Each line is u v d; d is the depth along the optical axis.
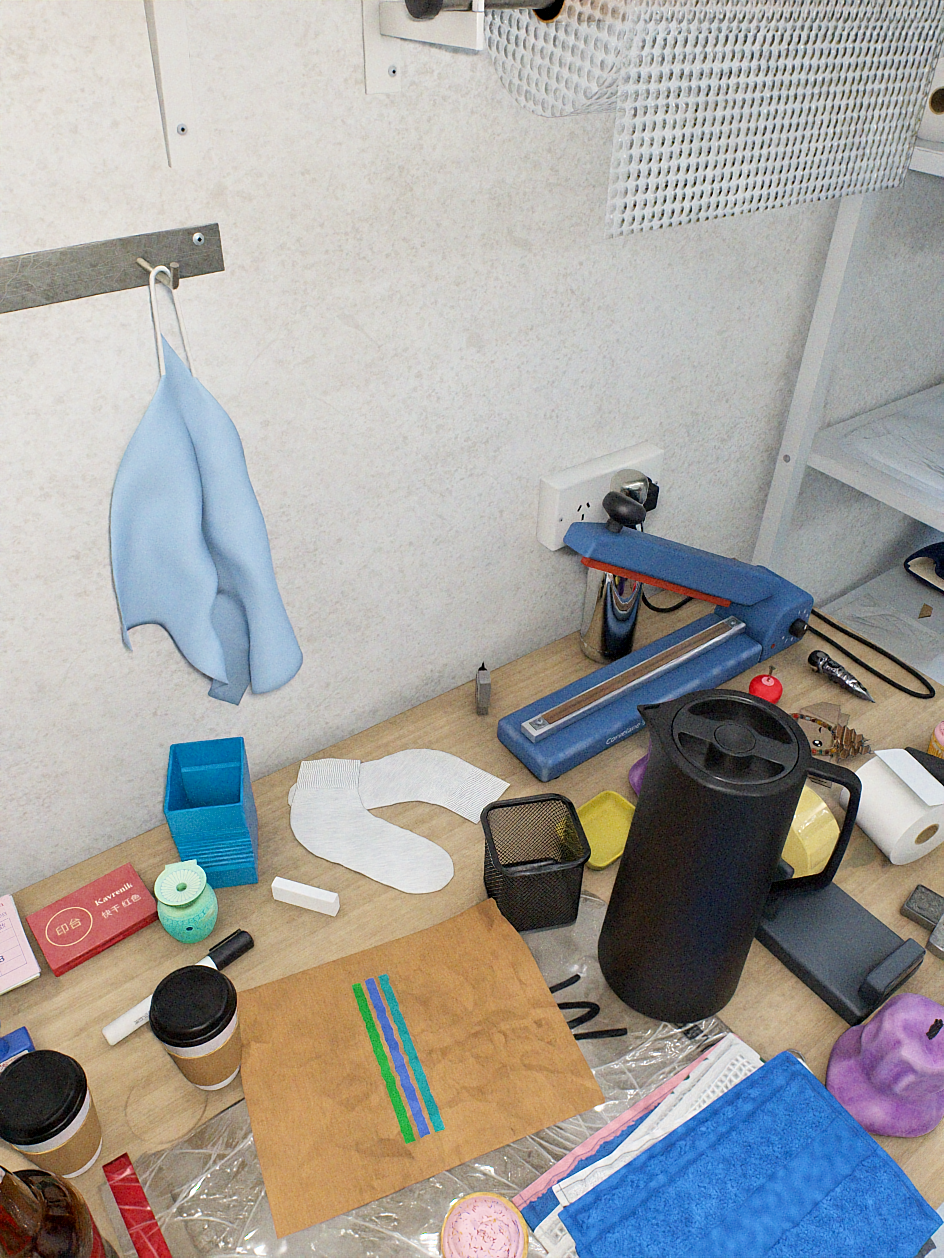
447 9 0.575
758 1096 0.701
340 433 0.844
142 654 0.841
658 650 1.118
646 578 0.962
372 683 1.054
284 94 0.653
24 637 0.759
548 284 0.898
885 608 1.645
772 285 1.109
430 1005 0.787
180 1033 0.653
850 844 0.937
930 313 1.375
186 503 0.720
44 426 0.677
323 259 0.742
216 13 0.598
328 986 0.800
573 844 0.844
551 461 1.038
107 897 0.851
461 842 0.931
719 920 0.685
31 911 0.852
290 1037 0.762
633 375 1.044
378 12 0.657
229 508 0.737
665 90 0.622
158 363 0.705
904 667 1.159
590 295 0.939
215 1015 0.664
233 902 0.867
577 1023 0.778
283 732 1.008
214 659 0.791
